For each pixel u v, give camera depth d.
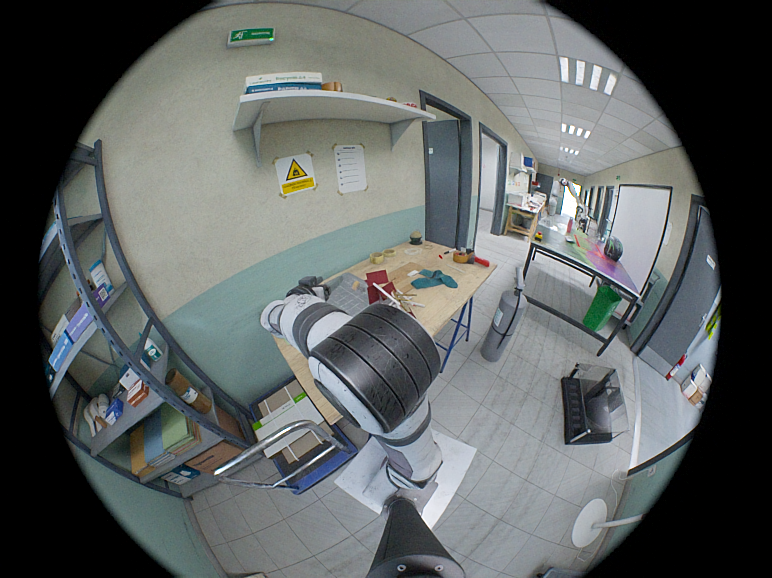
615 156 1.048
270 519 0.549
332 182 0.954
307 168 0.819
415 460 0.158
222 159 0.514
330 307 0.154
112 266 0.267
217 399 0.907
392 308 0.118
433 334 0.769
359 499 0.383
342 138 0.847
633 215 0.688
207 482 0.564
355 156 0.959
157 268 0.479
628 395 0.629
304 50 0.366
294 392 1.128
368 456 0.501
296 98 0.402
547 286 2.135
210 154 0.461
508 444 0.865
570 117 0.969
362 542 0.499
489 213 5.546
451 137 1.742
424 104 1.023
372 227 1.300
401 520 0.111
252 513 0.548
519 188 4.123
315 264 1.120
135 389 0.289
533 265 2.622
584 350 1.231
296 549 0.405
